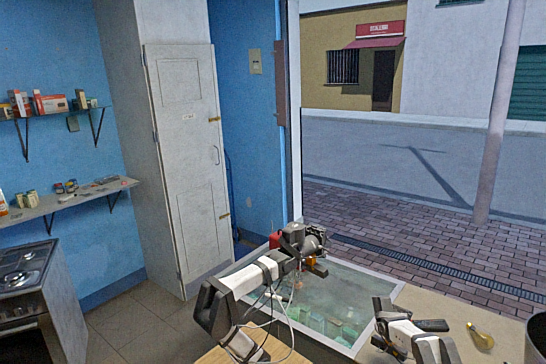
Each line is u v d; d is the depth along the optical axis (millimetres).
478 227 3976
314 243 1066
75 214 2651
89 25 2475
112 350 2450
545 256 3340
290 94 3079
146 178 2715
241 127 3452
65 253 2643
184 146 2621
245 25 3037
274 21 2833
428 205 4633
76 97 2289
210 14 3263
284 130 3197
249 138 3427
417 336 821
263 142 3322
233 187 3813
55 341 1828
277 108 3062
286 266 969
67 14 2349
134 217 3067
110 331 2633
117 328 2662
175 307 2877
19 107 1979
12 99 1980
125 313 2826
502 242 3632
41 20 2236
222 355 1185
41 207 2228
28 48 2210
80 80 2499
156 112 2378
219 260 3168
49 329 1795
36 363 1822
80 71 2487
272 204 3499
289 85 3057
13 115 2069
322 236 1068
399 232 3956
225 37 3229
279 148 3216
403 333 893
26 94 2113
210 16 3271
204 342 2495
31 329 1756
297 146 3415
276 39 2874
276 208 3480
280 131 3153
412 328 893
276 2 2786
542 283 2948
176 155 2578
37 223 2448
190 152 2677
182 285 2885
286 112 3015
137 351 2434
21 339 1751
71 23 2380
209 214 2962
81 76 2499
